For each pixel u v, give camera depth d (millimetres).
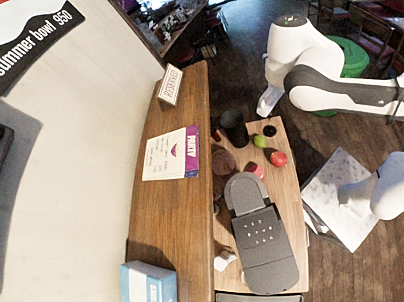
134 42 402
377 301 448
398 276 442
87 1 214
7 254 76
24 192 122
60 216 166
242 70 2135
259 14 2834
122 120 340
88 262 182
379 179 290
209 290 176
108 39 298
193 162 279
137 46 417
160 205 277
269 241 276
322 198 603
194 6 2260
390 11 834
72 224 181
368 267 625
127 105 361
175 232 241
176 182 282
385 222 692
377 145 946
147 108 442
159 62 537
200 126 313
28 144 137
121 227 276
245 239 299
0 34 73
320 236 826
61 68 188
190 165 279
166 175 296
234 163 630
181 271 206
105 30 285
